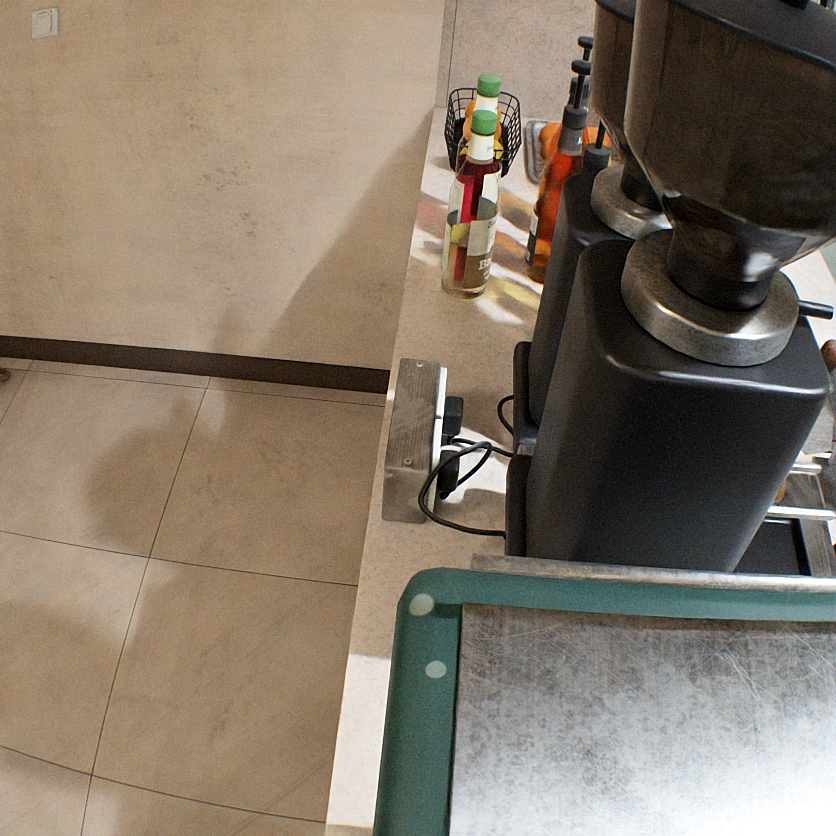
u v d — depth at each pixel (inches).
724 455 23.70
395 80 69.26
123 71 68.58
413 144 73.84
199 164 76.14
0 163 75.47
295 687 70.11
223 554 79.07
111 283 86.94
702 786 12.79
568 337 26.14
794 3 16.37
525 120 70.39
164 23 65.08
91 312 90.00
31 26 63.77
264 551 79.80
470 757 13.07
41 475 83.33
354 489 86.13
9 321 91.44
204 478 85.33
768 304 22.69
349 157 75.15
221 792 62.27
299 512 83.46
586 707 13.86
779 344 22.28
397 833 12.22
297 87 70.09
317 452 89.16
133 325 91.12
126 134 73.66
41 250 83.85
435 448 37.81
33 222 81.14
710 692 14.14
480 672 14.23
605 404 22.98
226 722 66.95
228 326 90.55
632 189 33.76
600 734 13.49
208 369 94.92
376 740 31.54
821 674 14.42
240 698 68.74
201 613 74.26
